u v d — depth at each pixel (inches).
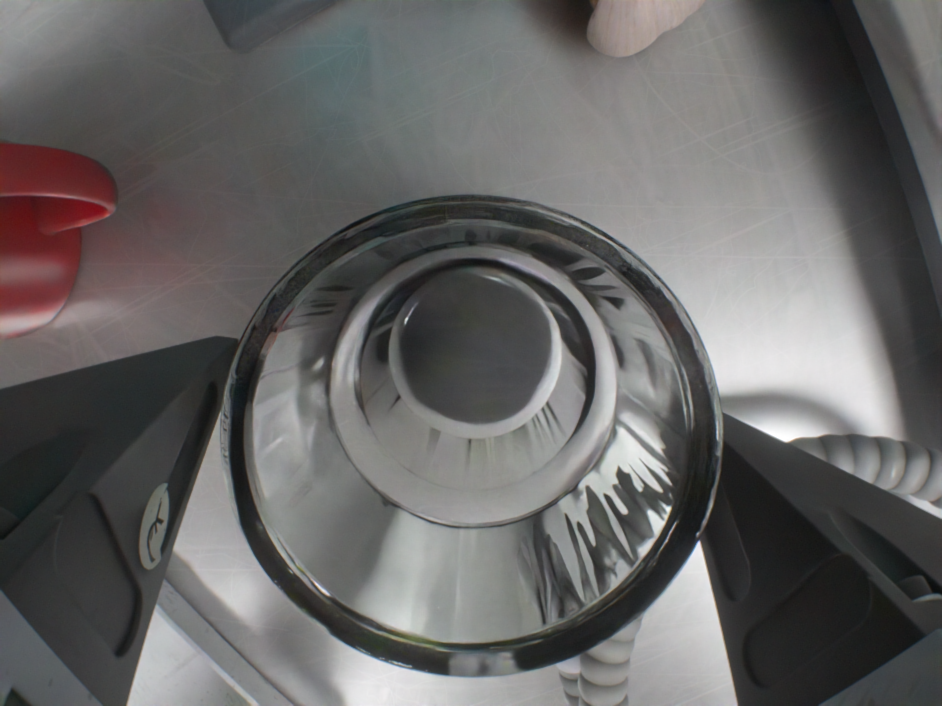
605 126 7.42
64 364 8.02
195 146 7.55
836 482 3.15
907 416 7.89
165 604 8.04
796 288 7.66
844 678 2.20
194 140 7.53
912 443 6.35
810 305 7.69
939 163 5.77
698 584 8.31
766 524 2.99
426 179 7.56
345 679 8.65
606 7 5.96
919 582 2.17
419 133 7.48
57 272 7.30
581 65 7.31
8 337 7.39
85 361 8.00
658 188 7.52
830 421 7.92
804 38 7.17
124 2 7.26
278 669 8.66
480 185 7.56
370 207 7.63
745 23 7.17
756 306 7.71
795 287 7.66
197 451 3.29
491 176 7.54
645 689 8.59
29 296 6.93
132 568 2.39
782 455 3.44
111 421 2.44
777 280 7.65
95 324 7.92
